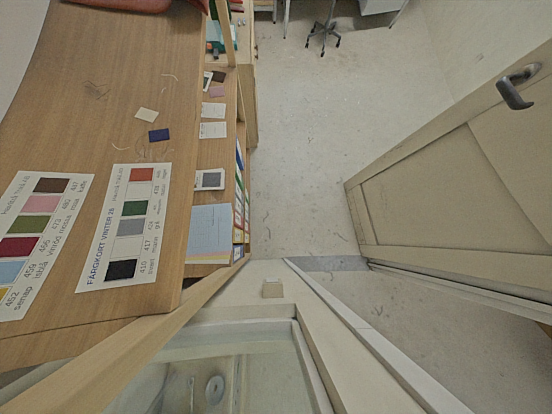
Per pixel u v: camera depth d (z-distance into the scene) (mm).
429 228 832
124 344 157
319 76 2003
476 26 1777
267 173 1608
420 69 2010
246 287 544
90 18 368
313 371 236
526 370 1204
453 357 1201
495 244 640
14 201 252
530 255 573
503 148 601
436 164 785
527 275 584
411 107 1853
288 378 1143
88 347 202
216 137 732
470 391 1160
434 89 1920
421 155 846
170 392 647
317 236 1421
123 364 148
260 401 1112
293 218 1469
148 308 211
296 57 2096
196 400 640
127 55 345
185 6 391
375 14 2290
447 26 1996
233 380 682
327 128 1778
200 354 368
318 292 439
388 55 2086
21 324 210
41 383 131
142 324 190
